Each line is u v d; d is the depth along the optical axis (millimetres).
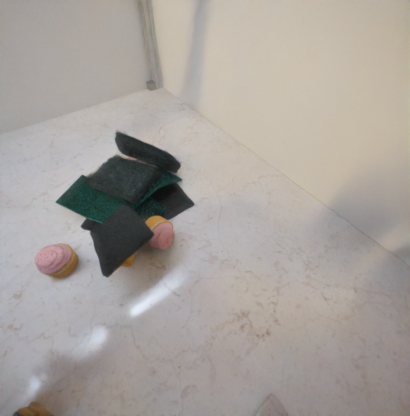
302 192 528
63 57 619
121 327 347
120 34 669
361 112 354
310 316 362
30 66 589
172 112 734
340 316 363
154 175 457
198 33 552
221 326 350
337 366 322
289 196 519
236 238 448
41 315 355
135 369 315
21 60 572
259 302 374
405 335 349
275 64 429
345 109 370
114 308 363
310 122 431
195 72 639
